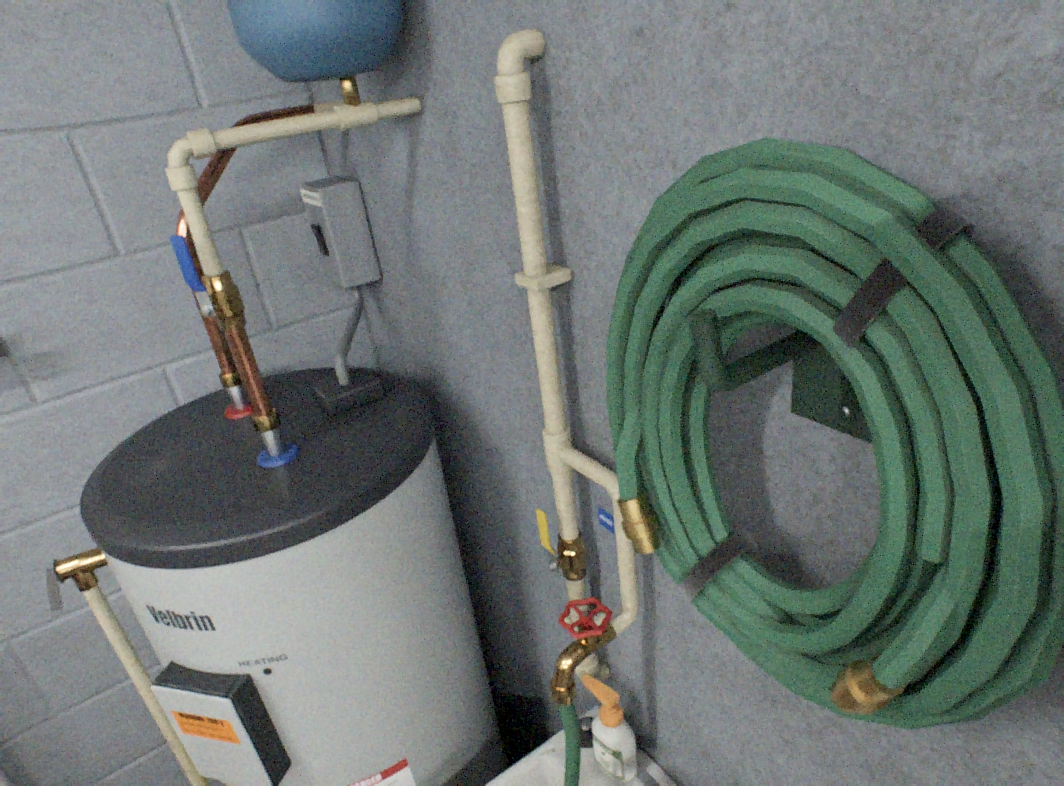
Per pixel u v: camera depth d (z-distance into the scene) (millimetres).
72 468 1220
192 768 1212
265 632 909
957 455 365
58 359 1155
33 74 1029
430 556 1054
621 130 634
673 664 913
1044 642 384
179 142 784
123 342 1204
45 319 1127
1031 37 364
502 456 1132
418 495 1009
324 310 1393
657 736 1031
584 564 954
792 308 420
